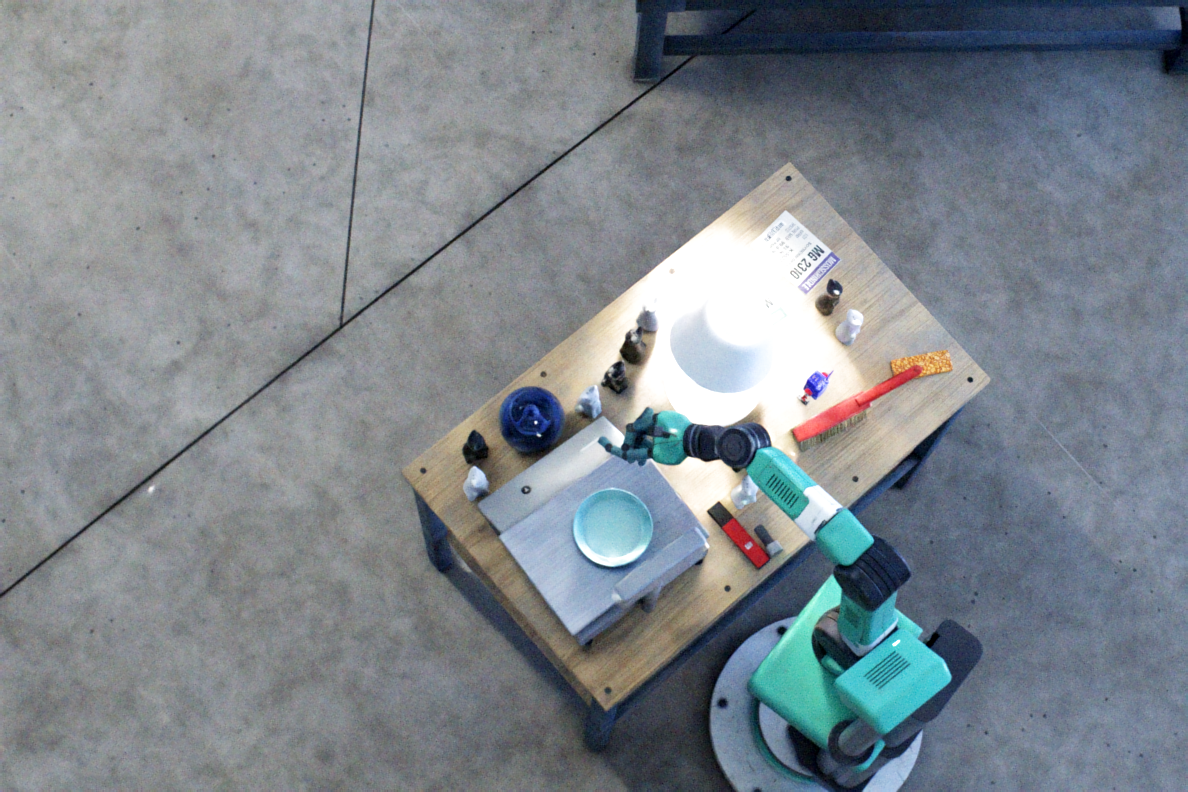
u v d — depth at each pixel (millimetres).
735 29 5453
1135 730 4955
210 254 5075
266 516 4875
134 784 4619
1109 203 5415
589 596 3967
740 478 4190
